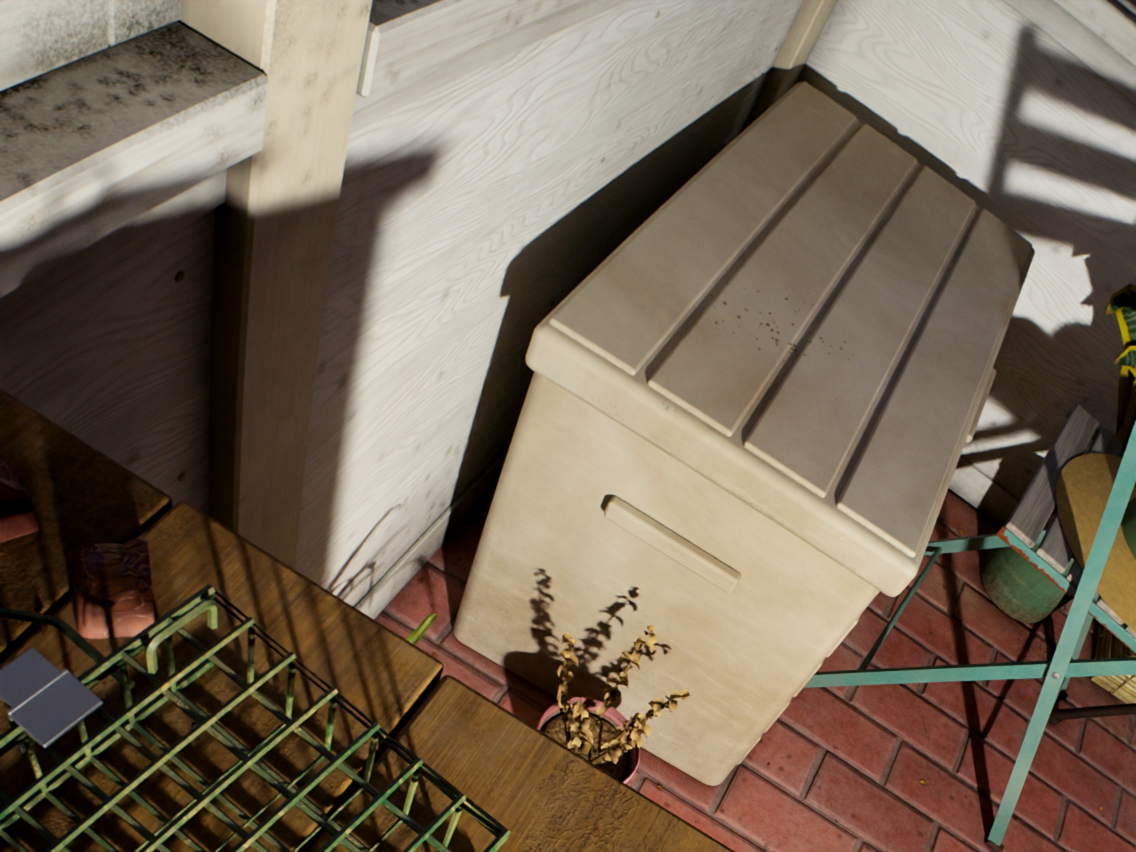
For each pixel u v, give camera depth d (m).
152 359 0.550
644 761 1.383
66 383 0.490
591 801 0.404
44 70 0.380
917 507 1.045
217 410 0.642
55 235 0.384
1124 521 1.318
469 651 1.323
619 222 1.234
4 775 0.302
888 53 1.415
